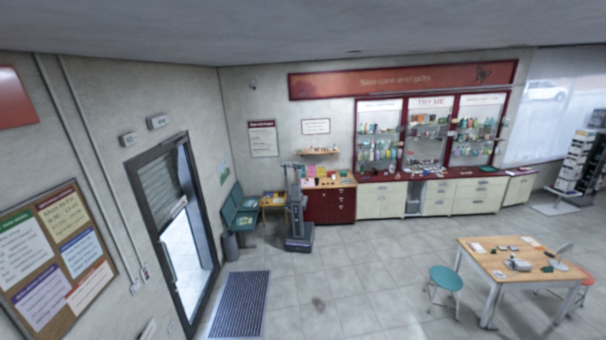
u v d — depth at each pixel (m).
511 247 2.498
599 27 1.596
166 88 2.250
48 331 1.122
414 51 2.985
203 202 2.926
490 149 4.026
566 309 2.306
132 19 0.664
